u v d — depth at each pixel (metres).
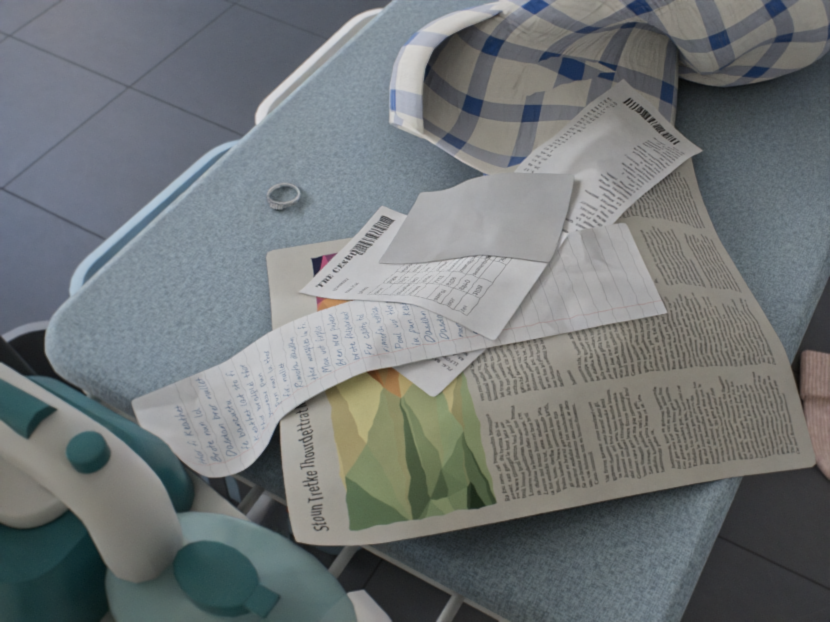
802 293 0.583
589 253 0.544
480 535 0.475
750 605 1.424
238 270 0.572
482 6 0.648
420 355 0.493
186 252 0.579
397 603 1.399
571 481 0.476
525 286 0.525
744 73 0.687
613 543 0.476
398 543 0.473
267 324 0.548
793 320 0.570
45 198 1.861
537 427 0.481
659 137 0.637
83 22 2.211
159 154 1.952
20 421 0.346
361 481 0.453
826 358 1.685
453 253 0.557
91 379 0.523
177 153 1.957
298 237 0.591
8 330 1.663
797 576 1.456
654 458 0.494
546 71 0.644
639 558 0.472
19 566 0.405
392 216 0.605
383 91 0.681
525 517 0.482
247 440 0.500
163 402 0.512
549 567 0.466
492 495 0.461
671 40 0.678
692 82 0.705
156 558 0.387
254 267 0.574
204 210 0.601
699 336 0.530
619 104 0.643
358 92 0.679
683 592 0.464
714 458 0.505
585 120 0.622
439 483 0.457
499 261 0.539
